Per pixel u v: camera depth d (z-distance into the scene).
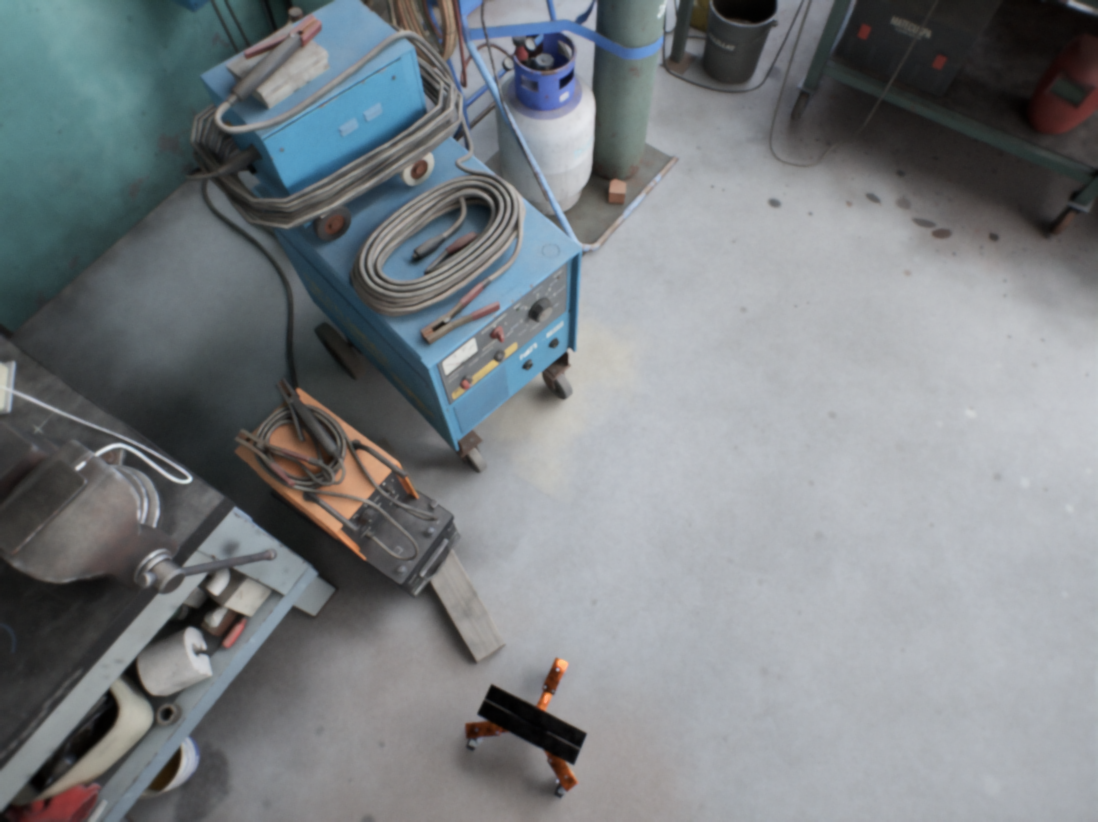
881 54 2.788
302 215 1.679
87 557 1.176
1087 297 2.731
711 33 3.054
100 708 1.627
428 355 1.715
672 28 3.354
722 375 2.601
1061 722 2.122
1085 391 2.568
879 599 2.269
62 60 2.343
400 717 2.133
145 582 1.235
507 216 1.800
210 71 1.605
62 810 1.644
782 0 3.429
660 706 2.142
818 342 2.656
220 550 1.538
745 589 2.284
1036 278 2.768
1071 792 2.047
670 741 2.103
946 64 2.681
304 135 1.592
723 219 2.893
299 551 2.340
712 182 2.972
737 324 2.689
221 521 1.457
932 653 2.202
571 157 2.601
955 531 2.359
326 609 2.263
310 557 2.332
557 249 1.842
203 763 2.085
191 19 2.643
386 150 1.718
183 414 2.545
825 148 3.046
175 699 1.832
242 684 2.173
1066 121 2.625
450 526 2.134
